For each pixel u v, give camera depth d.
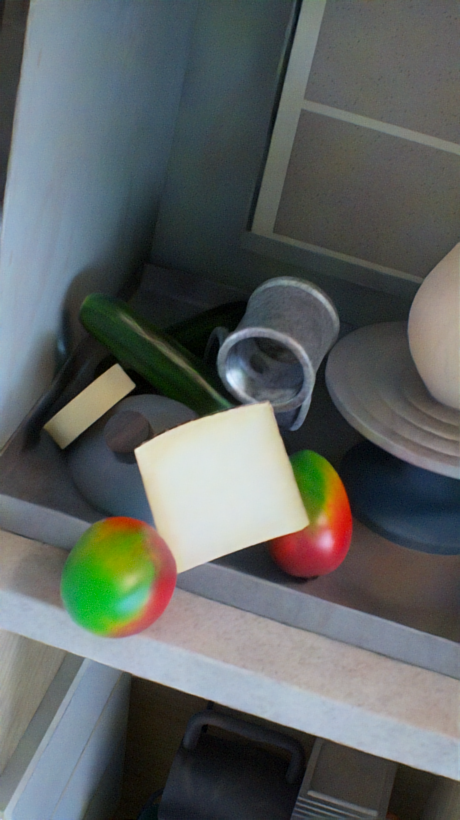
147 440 0.943
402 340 1.106
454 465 0.975
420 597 1.009
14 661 1.206
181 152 1.261
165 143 1.235
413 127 1.168
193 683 0.936
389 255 1.231
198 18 1.194
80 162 0.988
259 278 1.303
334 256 1.247
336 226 1.230
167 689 1.758
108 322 1.037
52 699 1.386
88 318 1.038
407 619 0.986
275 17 1.177
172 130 1.247
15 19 1.384
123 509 1.007
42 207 0.932
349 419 1.009
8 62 1.409
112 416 1.025
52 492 1.027
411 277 1.237
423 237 1.214
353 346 1.084
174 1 1.105
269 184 1.229
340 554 0.974
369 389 1.036
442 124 1.160
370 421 1.001
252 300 1.075
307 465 0.982
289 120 1.195
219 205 1.277
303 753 1.519
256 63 1.201
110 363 1.128
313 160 1.206
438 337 0.991
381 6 1.124
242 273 1.305
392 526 1.054
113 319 1.036
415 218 1.208
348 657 0.949
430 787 1.729
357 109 1.173
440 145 1.168
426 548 1.051
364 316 1.295
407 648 0.946
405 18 1.123
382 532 1.057
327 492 0.971
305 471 0.978
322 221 1.232
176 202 1.287
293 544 0.959
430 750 0.912
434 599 1.010
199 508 0.947
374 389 1.038
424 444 0.990
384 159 1.188
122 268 1.223
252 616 0.965
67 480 1.042
